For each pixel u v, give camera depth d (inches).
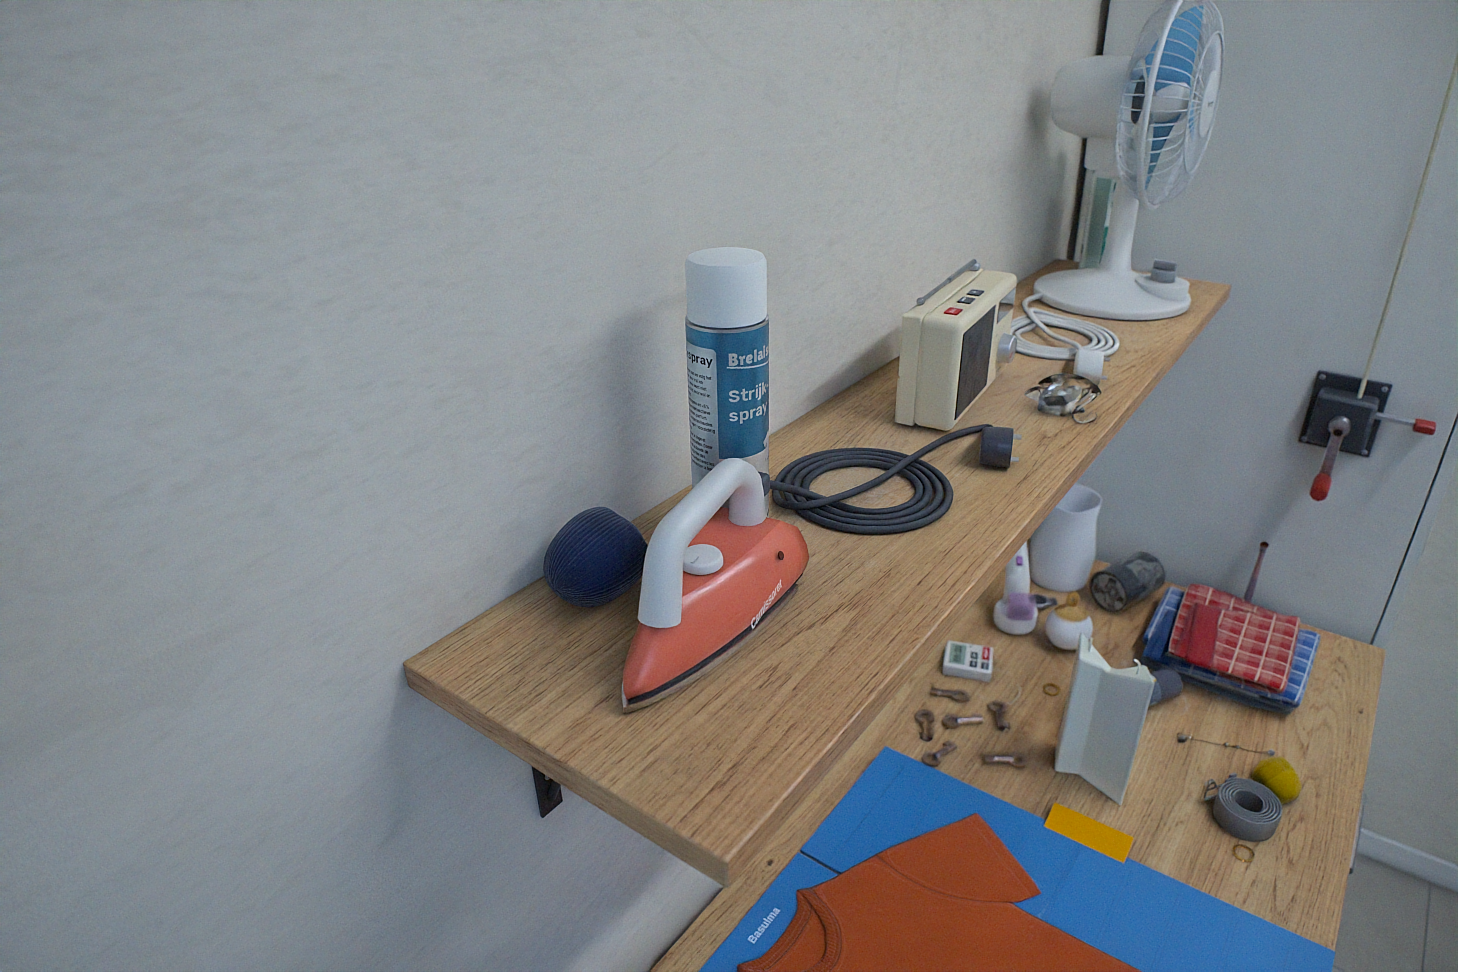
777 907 40.72
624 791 19.55
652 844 36.77
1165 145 53.60
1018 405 37.44
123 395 16.49
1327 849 42.57
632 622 24.91
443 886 27.25
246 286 17.81
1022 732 50.37
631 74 24.57
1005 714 51.68
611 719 21.55
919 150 39.22
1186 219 54.49
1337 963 73.83
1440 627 72.47
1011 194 49.23
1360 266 49.88
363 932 25.05
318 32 17.55
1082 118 45.89
